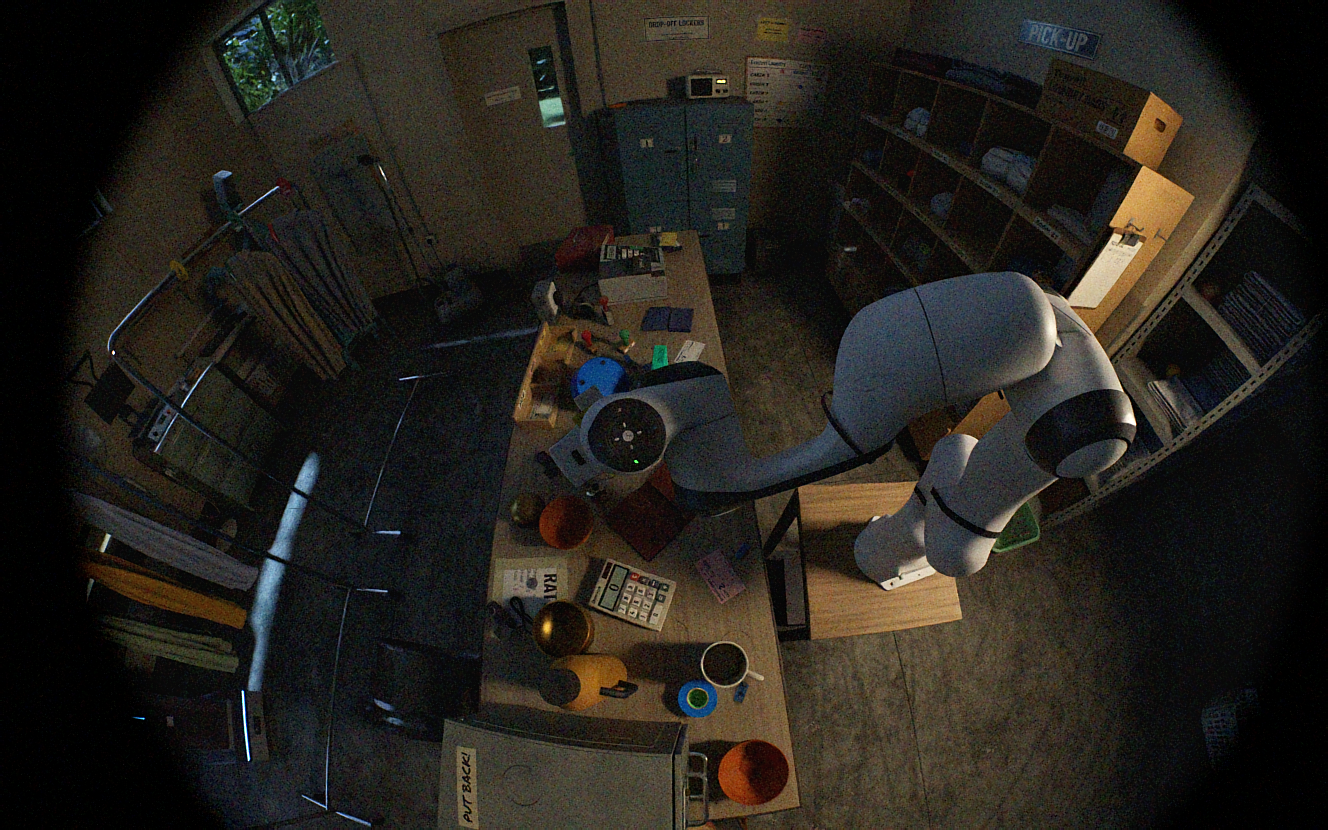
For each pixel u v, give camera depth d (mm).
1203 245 533
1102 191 803
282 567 1412
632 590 658
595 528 760
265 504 1651
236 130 1169
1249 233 438
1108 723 836
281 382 2036
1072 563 1376
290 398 2260
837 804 917
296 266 1202
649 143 1821
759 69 1785
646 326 1135
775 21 1535
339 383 2329
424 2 1118
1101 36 521
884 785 939
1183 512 1388
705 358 1051
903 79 1298
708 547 733
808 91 1903
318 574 1113
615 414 324
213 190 1346
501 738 346
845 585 749
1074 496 1295
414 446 1957
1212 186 403
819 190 2538
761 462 387
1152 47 376
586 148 2250
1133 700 854
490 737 345
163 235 1008
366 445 1962
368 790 816
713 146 1870
